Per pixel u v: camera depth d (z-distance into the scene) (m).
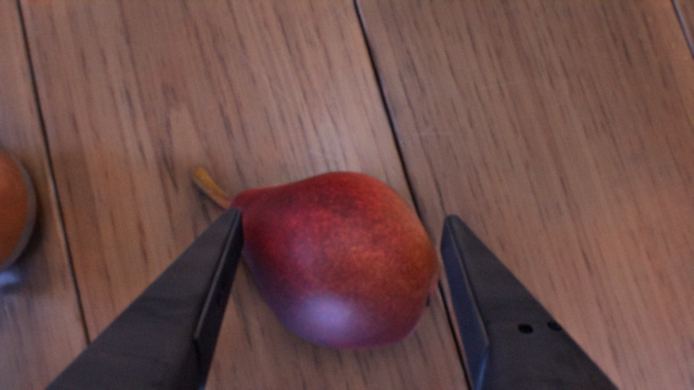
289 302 0.186
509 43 0.265
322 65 0.259
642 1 0.271
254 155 0.252
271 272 0.189
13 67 0.253
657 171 0.259
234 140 0.252
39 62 0.254
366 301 0.179
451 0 0.267
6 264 0.224
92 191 0.246
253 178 0.250
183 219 0.246
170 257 0.243
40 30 0.256
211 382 0.237
